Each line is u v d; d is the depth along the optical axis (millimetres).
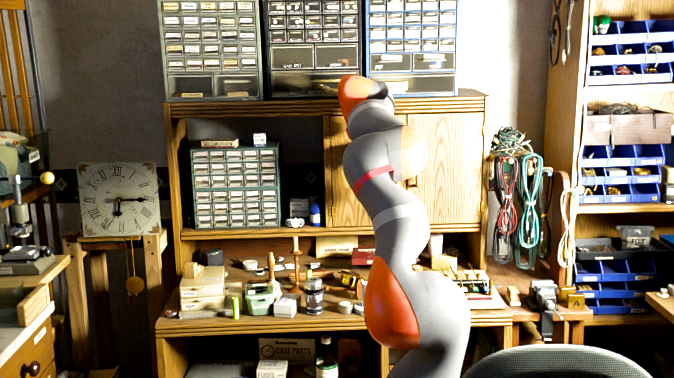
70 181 2630
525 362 1272
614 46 2302
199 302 2161
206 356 2528
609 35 2265
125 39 2521
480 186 2378
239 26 2294
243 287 2377
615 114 2448
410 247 1619
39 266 1721
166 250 2470
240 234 2392
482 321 2126
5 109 2564
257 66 2459
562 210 2271
